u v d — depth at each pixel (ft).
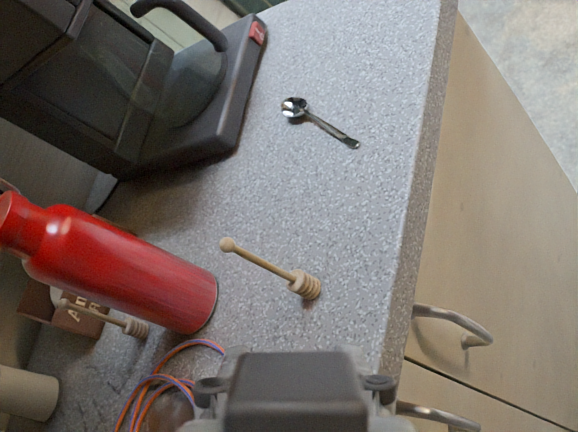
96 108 2.313
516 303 2.392
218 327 1.789
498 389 2.199
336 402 0.378
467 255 2.043
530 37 5.117
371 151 1.661
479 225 2.141
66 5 1.641
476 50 2.251
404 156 1.565
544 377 2.637
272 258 1.755
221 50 2.054
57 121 2.171
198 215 2.140
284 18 2.343
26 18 1.587
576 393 3.060
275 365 0.448
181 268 1.765
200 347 1.807
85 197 2.943
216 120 2.117
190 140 2.188
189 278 1.772
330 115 1.861
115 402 1.997
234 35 2.324
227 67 2.241
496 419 2.173
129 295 1.626
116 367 2.087
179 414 1.730
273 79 2.193
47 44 1.696
